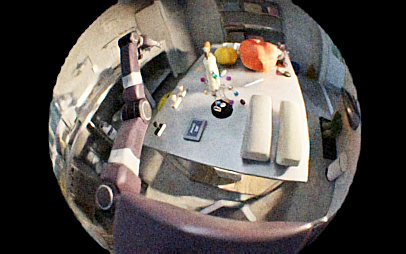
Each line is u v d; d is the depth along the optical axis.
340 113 0.975
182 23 1.910
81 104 1.195
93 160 1.560
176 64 2.402
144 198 0.158
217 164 0.484
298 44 1.568
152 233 0.109
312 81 1.870
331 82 1.520
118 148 0.299
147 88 2.070
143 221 0.120
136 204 0.136
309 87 1.787
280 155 0.388
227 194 1.209
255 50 0.597
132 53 0.353
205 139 0.553
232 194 1.199
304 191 0.977
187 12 1.827
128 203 0.136
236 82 0.722
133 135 0.338
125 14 1.127
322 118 1.384
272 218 0.935
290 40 1.610
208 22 1.995
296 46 1.643
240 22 1.781
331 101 1.497
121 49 0.337
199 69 0.876
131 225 0.115
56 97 0.521
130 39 0.320
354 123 0.443
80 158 0.956
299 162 0.356
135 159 0.323
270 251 0.069
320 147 1.181
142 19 1.473
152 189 1.365
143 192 1.349
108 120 1.845
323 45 0.953
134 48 0.361
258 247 0.080
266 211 1.004
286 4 0.732
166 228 0.113
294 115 0.448
